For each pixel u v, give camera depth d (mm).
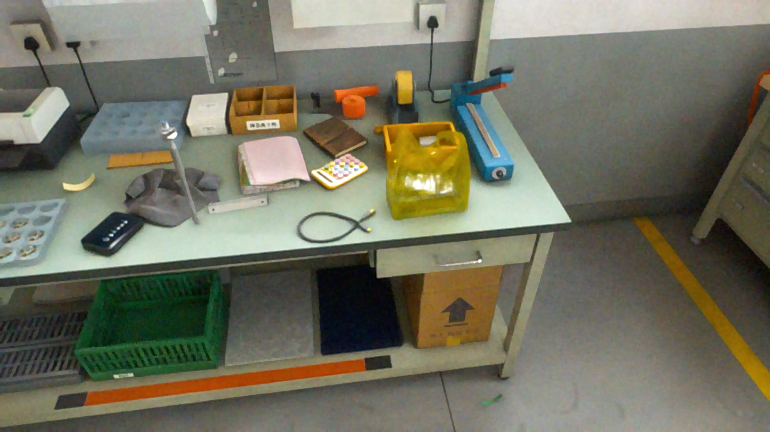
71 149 1578
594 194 2420
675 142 2278
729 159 2394
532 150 2193
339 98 1763
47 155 1462
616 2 1809
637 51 1950
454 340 1793
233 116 1665
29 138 1427
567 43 1886
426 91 1858
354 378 1742
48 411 1624
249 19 1669
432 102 1799
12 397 1659
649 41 1929
